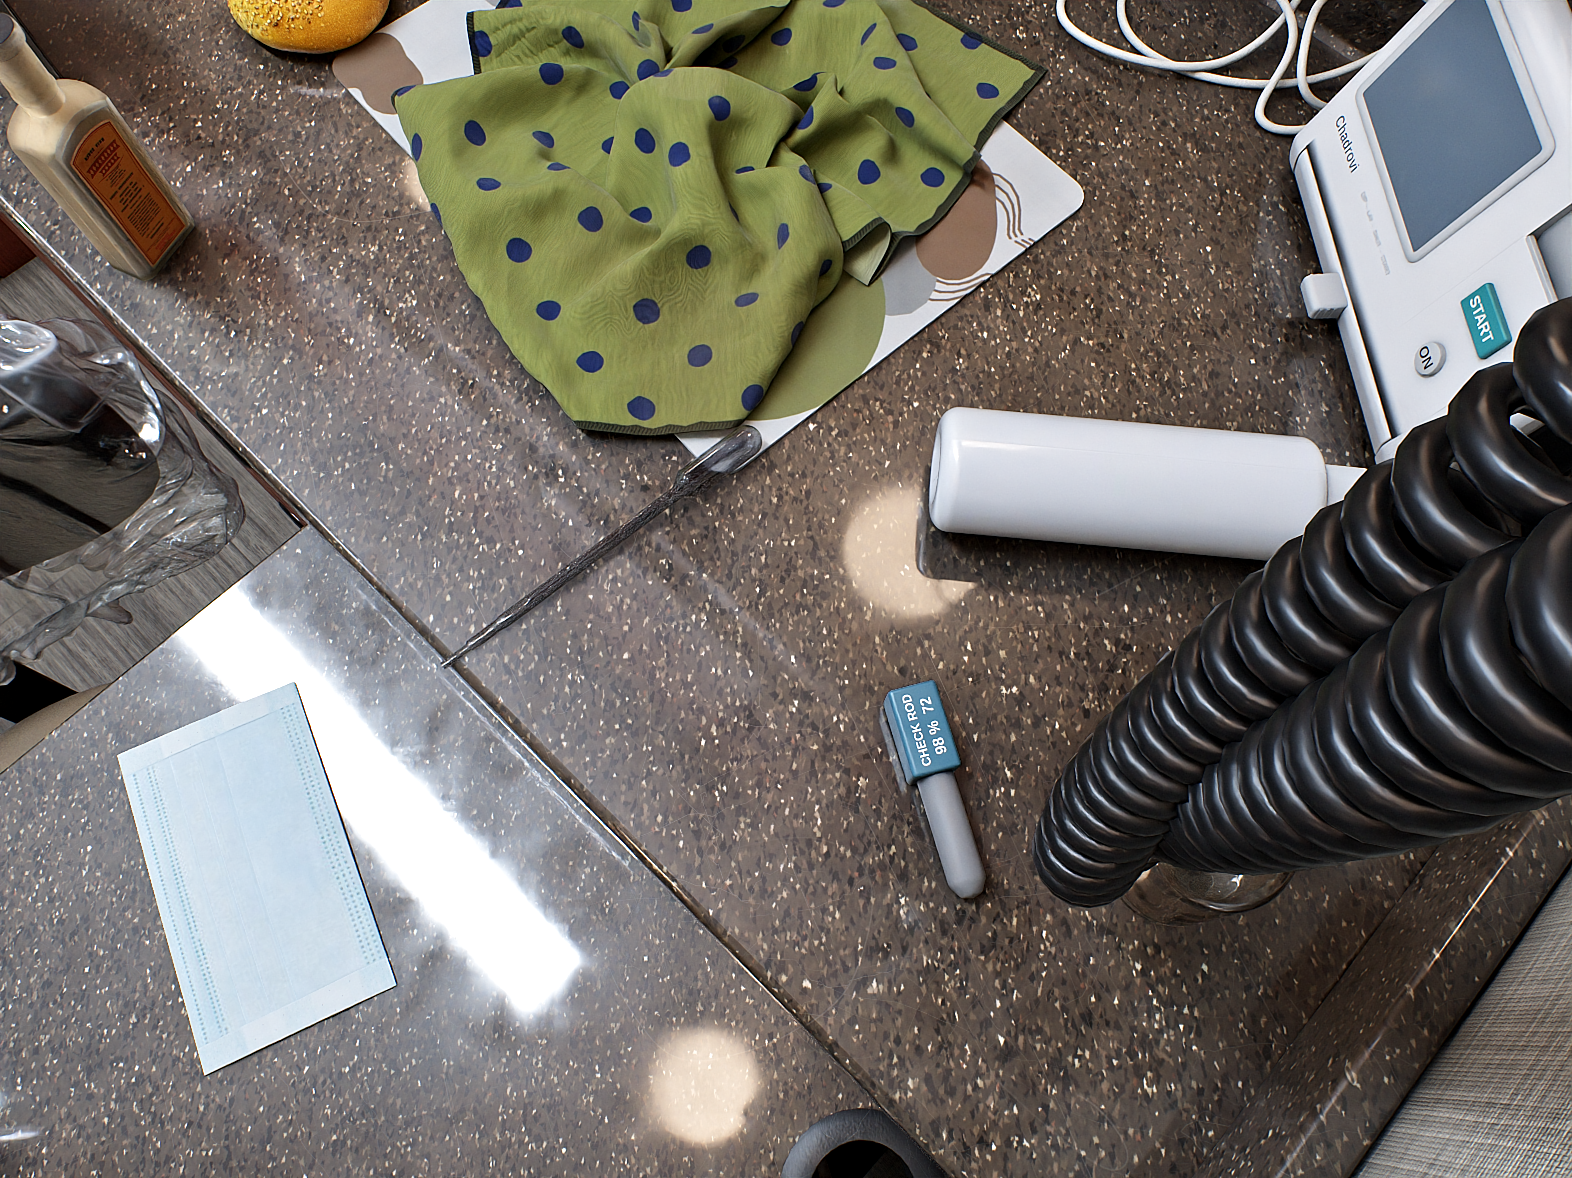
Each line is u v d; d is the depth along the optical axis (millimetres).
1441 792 144
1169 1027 411
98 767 617
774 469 489
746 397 487
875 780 442
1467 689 126
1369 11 555
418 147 527
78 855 600
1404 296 470
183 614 1425
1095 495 437
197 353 506
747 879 428
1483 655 125
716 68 512
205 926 585
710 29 526
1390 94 480
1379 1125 348
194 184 538
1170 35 579
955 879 416
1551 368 127
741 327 495
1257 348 513
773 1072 567
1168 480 435
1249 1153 367
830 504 483
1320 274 503
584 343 505
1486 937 367
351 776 617
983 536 479
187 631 645
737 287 505
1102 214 539
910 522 481
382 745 623
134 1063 565
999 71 567
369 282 520
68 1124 555
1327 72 558
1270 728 190
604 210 515
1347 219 500
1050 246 532
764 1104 562
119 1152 551
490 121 534
